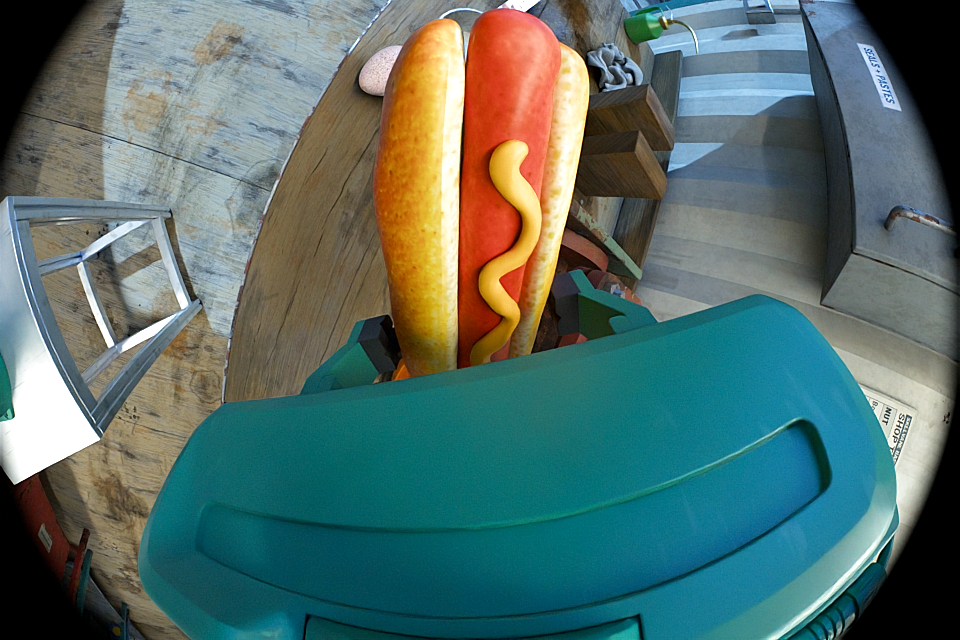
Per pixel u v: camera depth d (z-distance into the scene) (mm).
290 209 279
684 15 505
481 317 86
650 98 306
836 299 220
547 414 54
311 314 324
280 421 69
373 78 244
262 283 283
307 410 70
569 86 50
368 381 111
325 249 314
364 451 57
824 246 271
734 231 430
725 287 438
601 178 413
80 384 188
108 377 625
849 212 144
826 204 257
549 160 63
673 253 548
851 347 209
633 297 248
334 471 54
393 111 52
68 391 156
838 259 188
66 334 461
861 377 181
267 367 307
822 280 281
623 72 453
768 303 54
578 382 57
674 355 54
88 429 180
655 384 51
